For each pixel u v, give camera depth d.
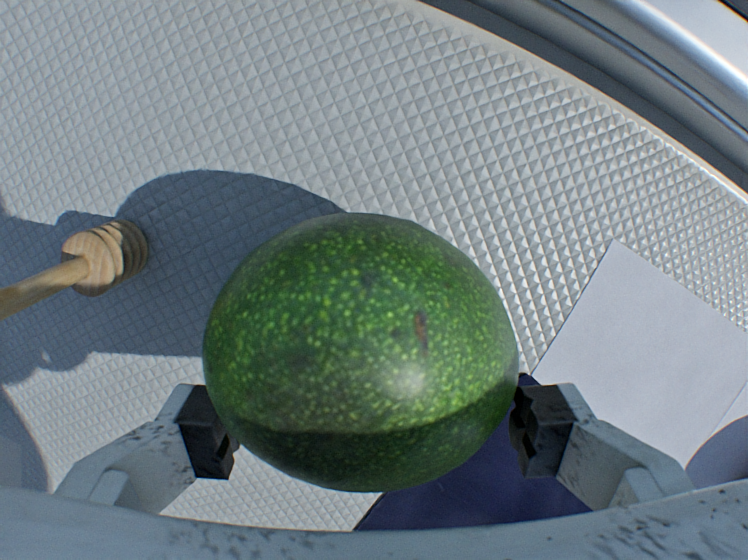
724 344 0.158
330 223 0.081
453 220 0.138
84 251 0.109
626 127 0.133
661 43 0.089
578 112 0.130
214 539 0.051
